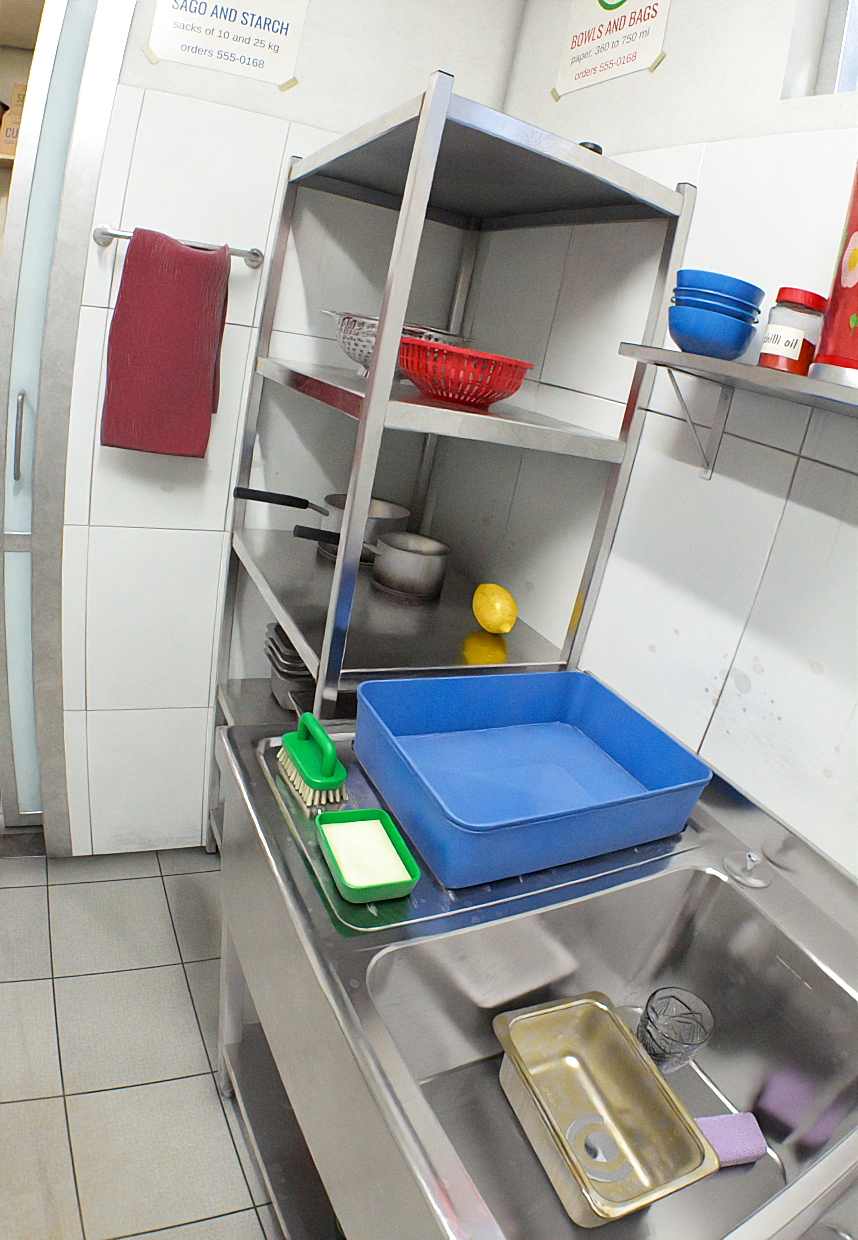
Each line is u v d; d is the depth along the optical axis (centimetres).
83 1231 84.9
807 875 78.5
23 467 140.2
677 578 102.2
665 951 85.2
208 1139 107.7
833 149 74.5
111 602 148.9
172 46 109.9
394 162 113.0
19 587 149.3
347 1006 54.1
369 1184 49.0
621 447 107.7
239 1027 109.7
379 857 71.6
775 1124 67.6
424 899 69.7
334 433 157.9
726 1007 77.0
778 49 80.1
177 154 119.1
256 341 140.1
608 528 112.7
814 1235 56.3
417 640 116.1
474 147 95.8
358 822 76.2
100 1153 98.9
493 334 146.2
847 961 67.6
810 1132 63.3
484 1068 75.7
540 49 130.1
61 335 123.2
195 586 156.8
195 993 139.1
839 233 75.5
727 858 83.1
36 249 124.2
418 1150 42.6
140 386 127.4
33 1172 91.3
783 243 83.1
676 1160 61.0
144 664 158.0
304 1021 62.4
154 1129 106.6
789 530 84.9
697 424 98.9
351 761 91.2
